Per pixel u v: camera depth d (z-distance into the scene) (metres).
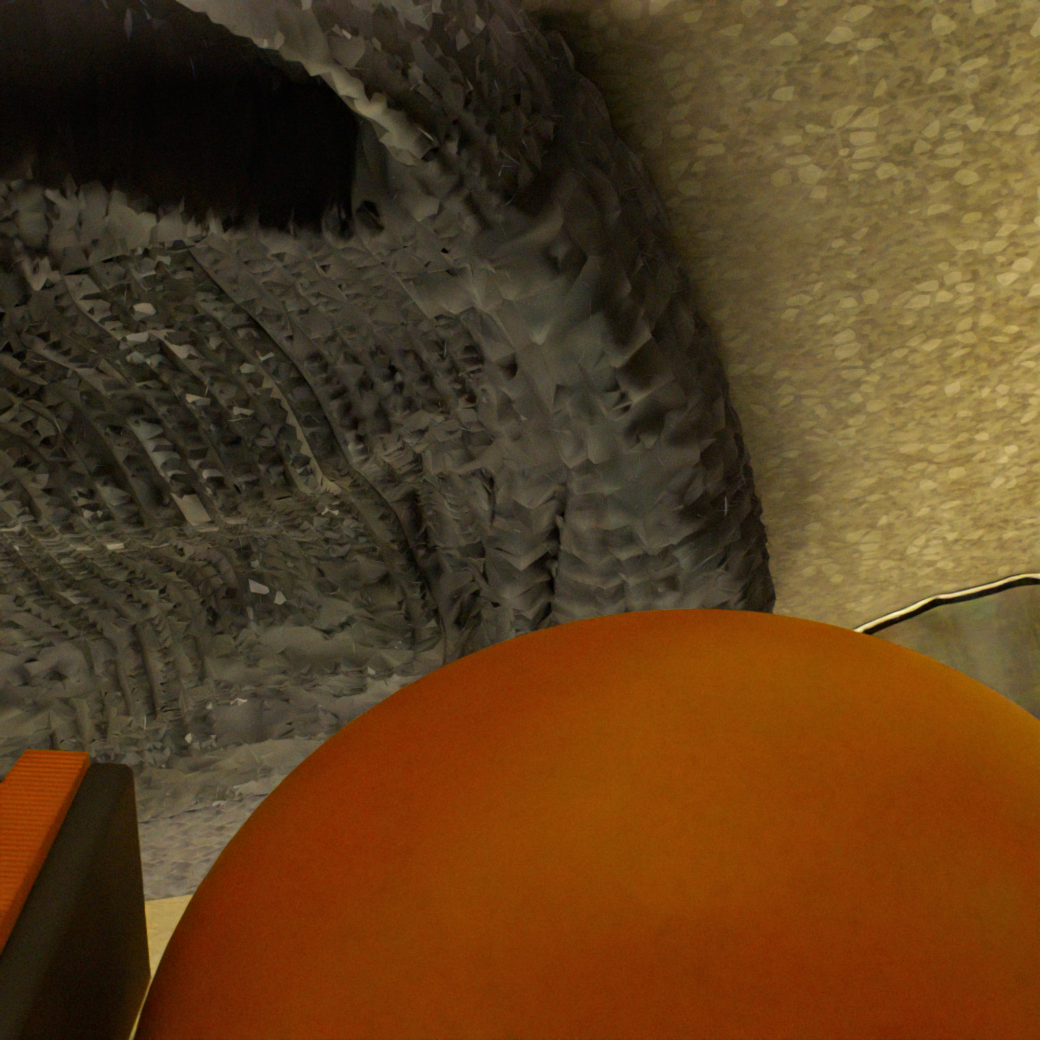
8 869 0.085
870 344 0.204
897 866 0.077
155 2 0.140
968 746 0.084
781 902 0.075
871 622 0.259
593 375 0.166
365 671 0.207
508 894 0.077
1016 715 0.089
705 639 0.088
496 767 0.082
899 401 0.214
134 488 0.160
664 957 0.074
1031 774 0.084
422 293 0.152
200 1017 0.082
